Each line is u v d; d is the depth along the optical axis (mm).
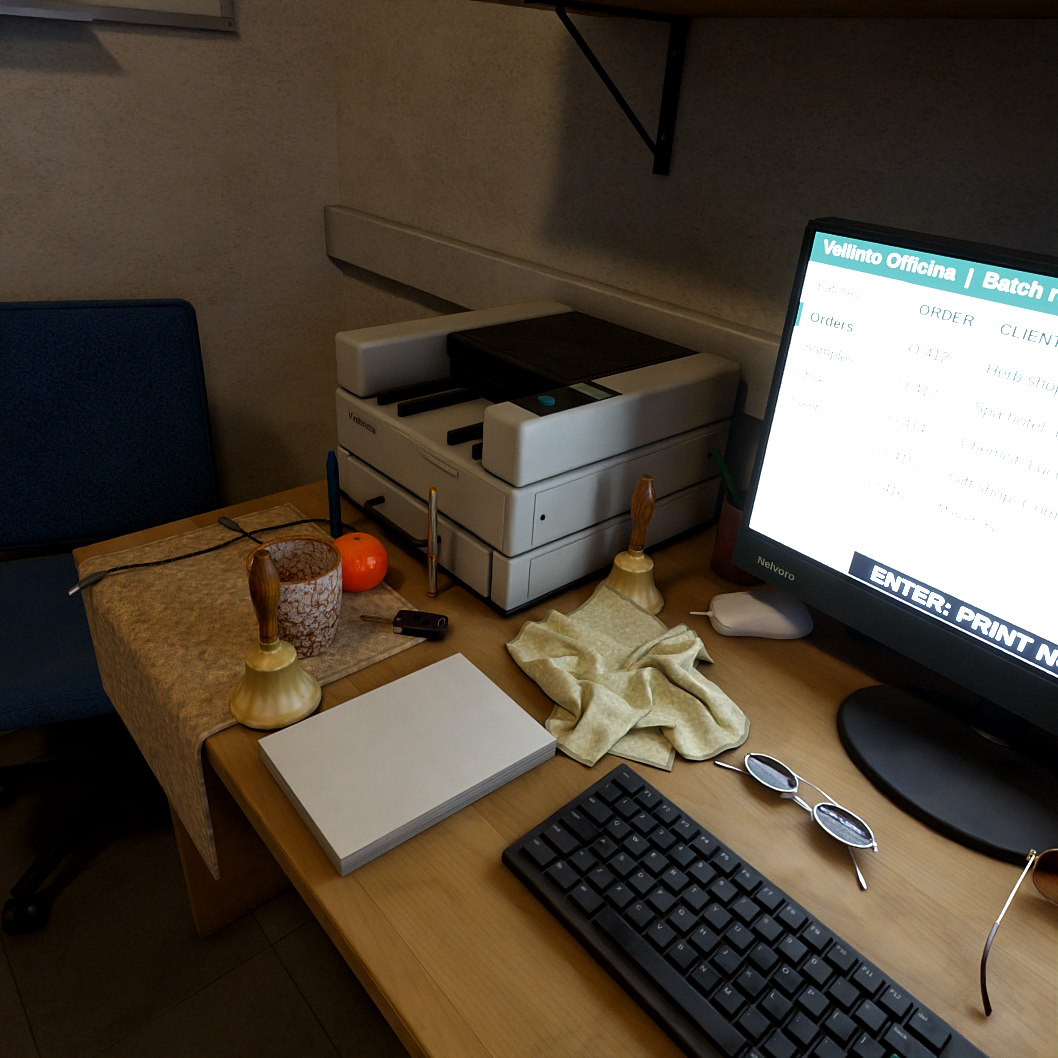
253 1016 1225
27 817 1513
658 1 809
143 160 1439
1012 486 630
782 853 644
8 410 1344
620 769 681
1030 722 730
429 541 888
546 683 777
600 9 898
